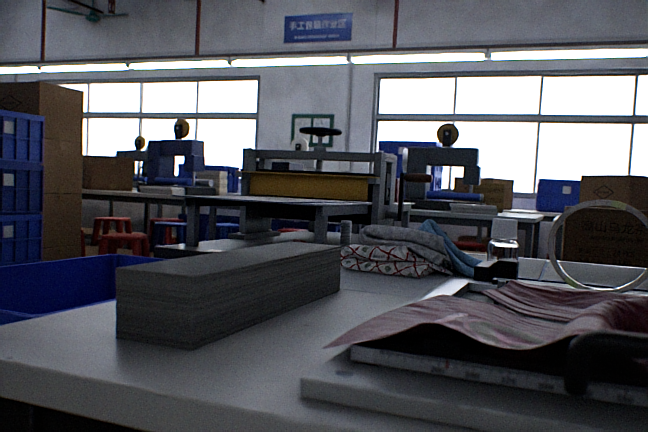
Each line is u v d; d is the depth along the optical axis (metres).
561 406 0.317
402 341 0.415
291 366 0.403
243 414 0.322
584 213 2.091
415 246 0.863
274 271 0.545
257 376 0.378
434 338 0.361
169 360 0.402
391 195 1.940
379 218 1.837
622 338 0.294
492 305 0.539
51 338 0.439
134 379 0.360
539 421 0.297
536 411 0.307
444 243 0.903
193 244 1.659
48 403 0.371
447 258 0.872
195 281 0.424
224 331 0.468
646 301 0.462
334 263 0.689
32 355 0.396
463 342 0.360
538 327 0.497
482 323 0.462
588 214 2.087
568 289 0.641
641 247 2.038
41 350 0.408
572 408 0.314
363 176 1.792
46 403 0.372
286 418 0.314
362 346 0.373
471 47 5.239
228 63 6.066
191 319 0.424
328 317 0.562
